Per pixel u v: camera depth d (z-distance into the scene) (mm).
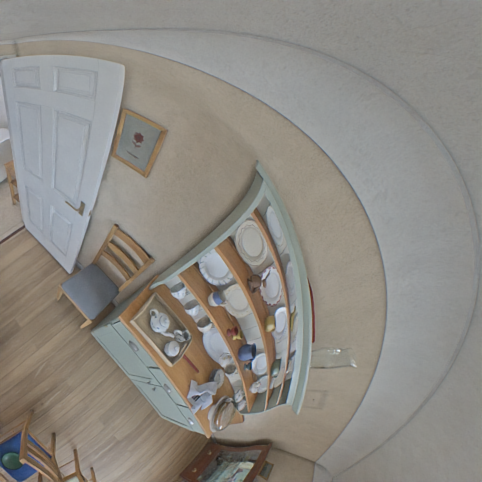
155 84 183
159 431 1440
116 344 1357
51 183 1174
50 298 1959
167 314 987
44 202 1444
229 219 397
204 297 672
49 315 1905
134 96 361
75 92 463
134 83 272
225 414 585
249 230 342
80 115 567
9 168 1738
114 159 776
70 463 1420
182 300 984
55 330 1855
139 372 1286
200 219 598
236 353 567
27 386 1699
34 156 1087
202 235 639
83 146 725
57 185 1140
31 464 732
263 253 301
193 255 617
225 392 777
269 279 304
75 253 1599
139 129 512
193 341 928
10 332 1869
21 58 308
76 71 321
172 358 905
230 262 434
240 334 558
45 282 2016
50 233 1774
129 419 1528
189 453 1246
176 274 723
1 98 2194
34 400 1654
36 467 724
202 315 878
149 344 949
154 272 1118
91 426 1540
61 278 2022
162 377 971
